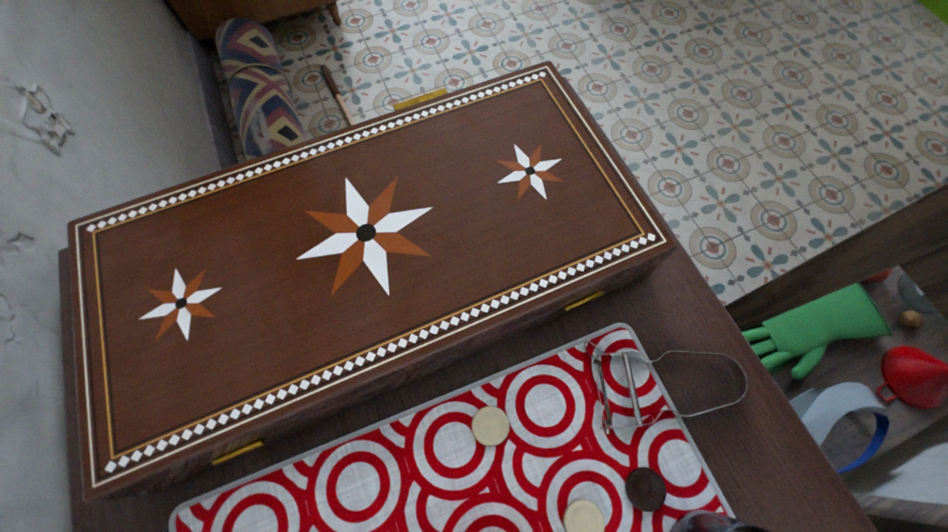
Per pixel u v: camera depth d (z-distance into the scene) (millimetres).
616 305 410
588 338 395
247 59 1100
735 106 1234
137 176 671
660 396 374
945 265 318
